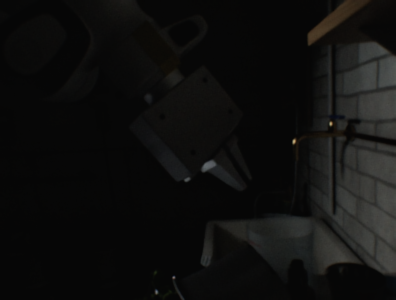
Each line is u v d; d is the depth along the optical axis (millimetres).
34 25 328
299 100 1505
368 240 892
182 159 359
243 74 2053
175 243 2231
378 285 465
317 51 1257
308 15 1353
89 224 2247
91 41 351
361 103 892
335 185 1132
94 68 429
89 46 352
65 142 2142
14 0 2070
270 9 1992
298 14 1513
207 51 2046
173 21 2033
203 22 362
